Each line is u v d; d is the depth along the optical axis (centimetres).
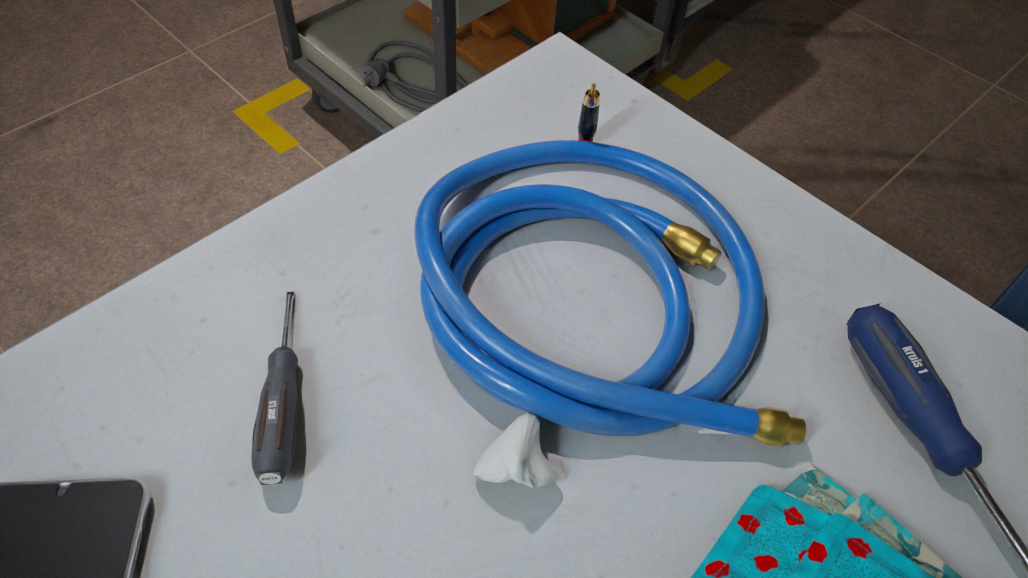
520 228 51.8
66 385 43.8
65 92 163.1
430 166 54.7
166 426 42.7
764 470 42.8
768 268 50.8
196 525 39.7
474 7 111.1
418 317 47.4
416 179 53.9
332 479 41.4
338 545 39.4
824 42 184.5
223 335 46.1
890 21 190.2
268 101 164.5
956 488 42.7
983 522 41.7
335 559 39.0
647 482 42.1
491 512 40.7
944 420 42.1
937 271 146.4
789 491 41.3
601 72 61.3
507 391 41.7
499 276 49.5
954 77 179.0
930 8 193.8
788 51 182.0
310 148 157.3
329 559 39.0
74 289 135.4
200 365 44.9
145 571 38.3
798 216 53.6
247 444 42.3
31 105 160.5
